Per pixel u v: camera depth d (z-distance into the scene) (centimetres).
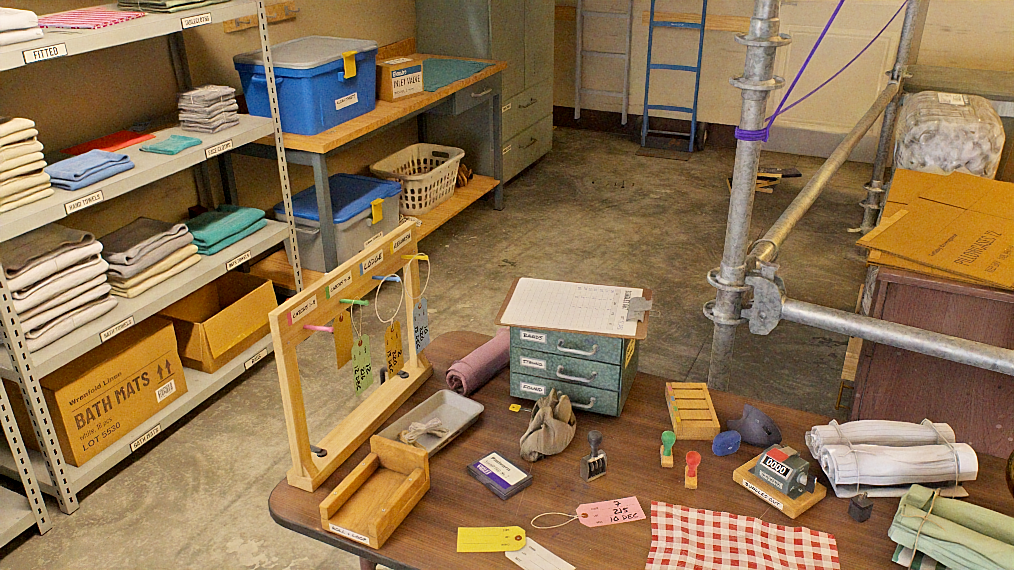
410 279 180.8
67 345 249.3
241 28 347.5
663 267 413.7
